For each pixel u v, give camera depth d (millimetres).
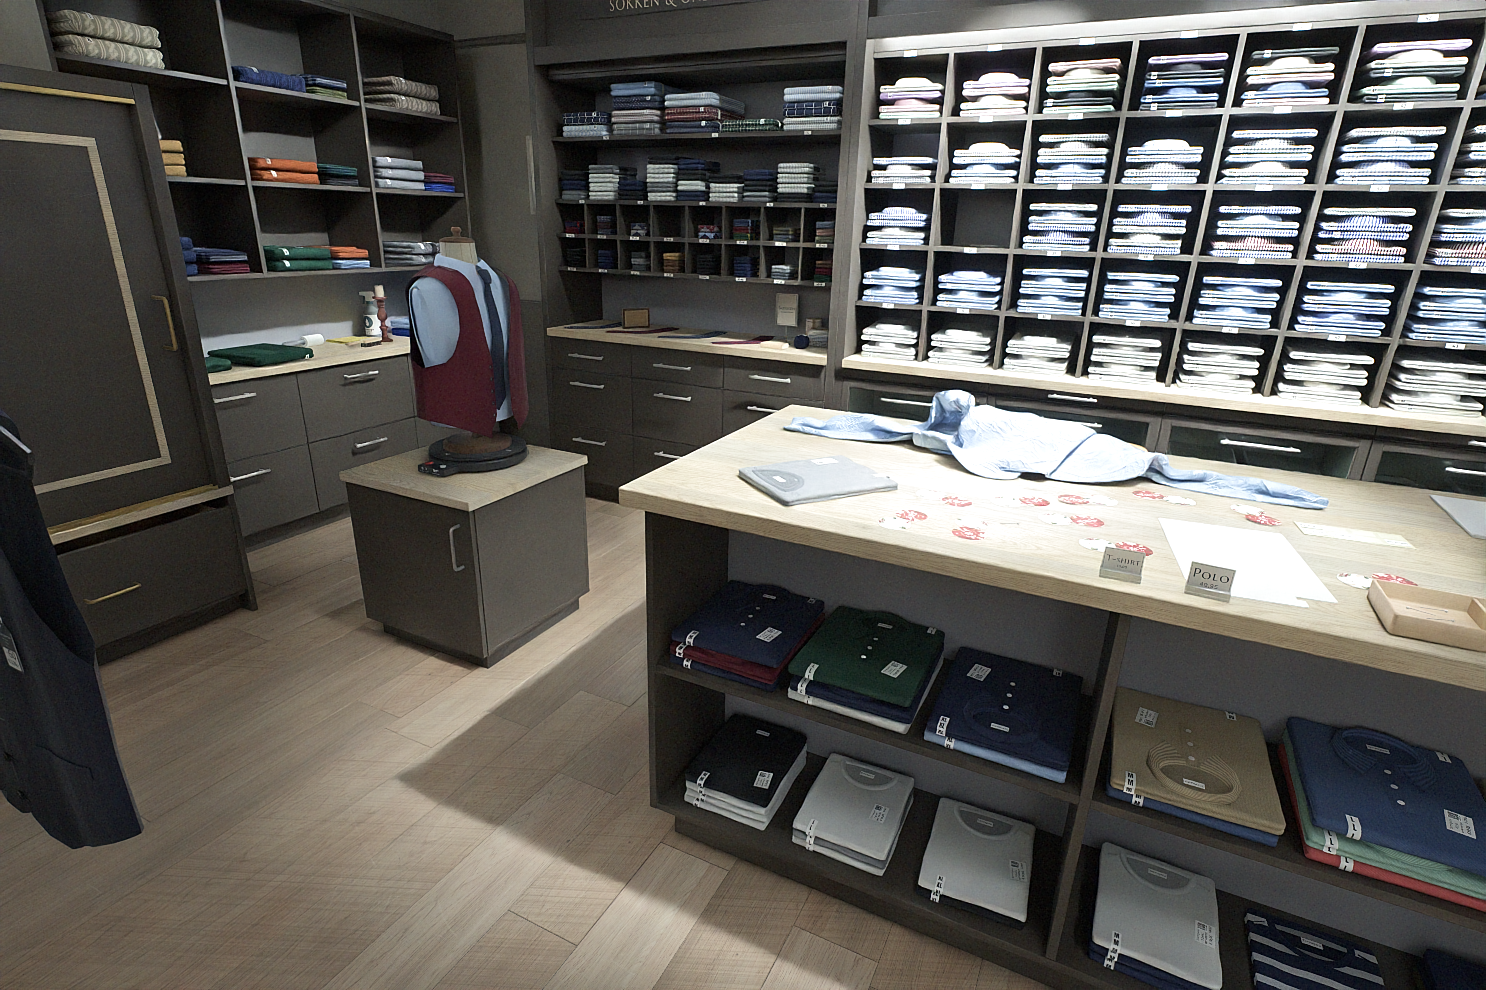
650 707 1750
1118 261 3104
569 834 1890
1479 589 1206
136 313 2424
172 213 2431
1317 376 2623
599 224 3742
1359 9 2313
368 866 1782
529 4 3447
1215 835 1266
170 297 2503
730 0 3133
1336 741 1365
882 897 1608
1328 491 1654
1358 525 1462
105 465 2420
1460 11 2225
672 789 1879
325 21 3483
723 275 3511
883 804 1766
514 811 1959
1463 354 2711
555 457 2757
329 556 3375
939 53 2854
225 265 3166
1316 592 1178
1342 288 2526
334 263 3640
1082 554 1296
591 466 4071
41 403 2249
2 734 901
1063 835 1716
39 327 2214
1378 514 1524
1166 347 3116
